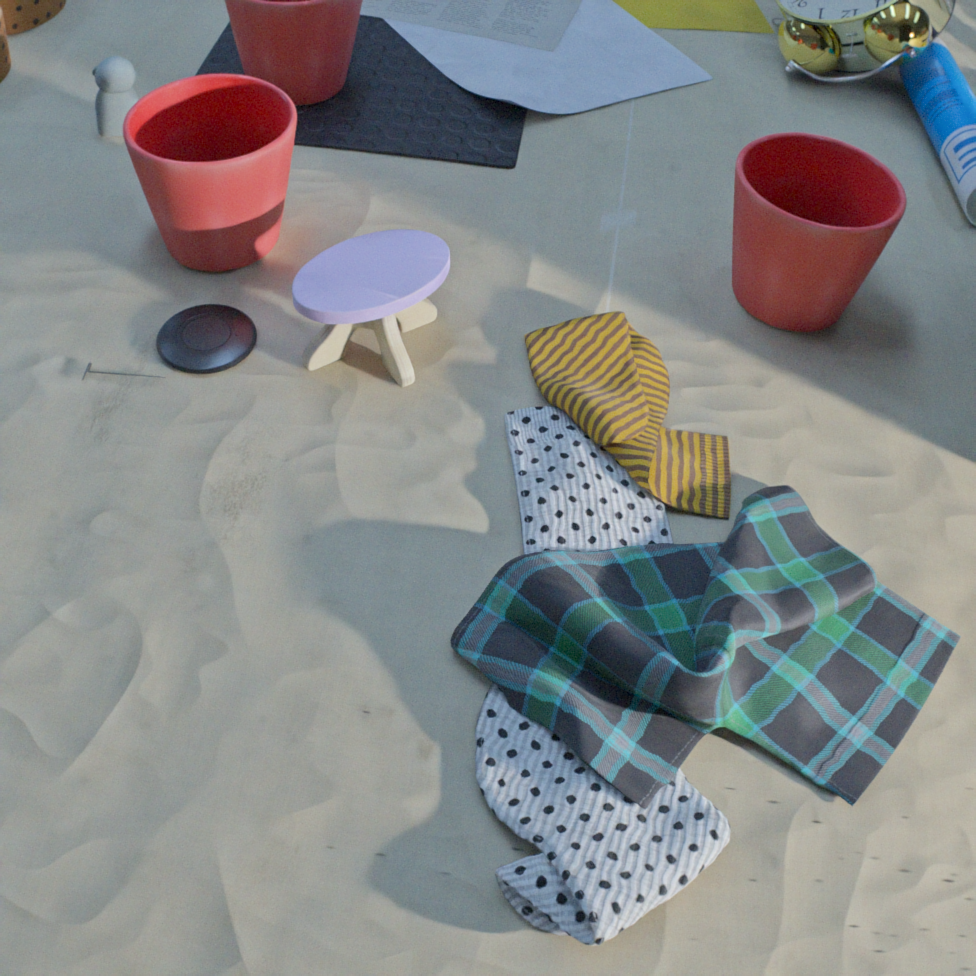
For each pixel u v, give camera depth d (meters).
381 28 0.972
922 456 0.690
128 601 0.587
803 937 0.494
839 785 0.539
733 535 0.622
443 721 0.555
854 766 0.546
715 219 0.828
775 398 0.713
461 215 0.809
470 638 0.572
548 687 0.547
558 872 0.490
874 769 0.546
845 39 0.930
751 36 1.019
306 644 0.578
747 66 0.980
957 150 0.854
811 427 0.699
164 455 0.652
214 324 0.714
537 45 0.965
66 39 0.951
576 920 0.484
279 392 0.689
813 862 0.518
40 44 0.945
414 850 0.512
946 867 0.518
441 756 0.543
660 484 0.653
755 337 0.748
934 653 0.594
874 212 0.735
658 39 0.996
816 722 0.561
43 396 0.676
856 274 0.710
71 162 0.830
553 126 0.892
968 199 0.831
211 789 0.523
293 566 0.609
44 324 0.716
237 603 0.591
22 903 0.479
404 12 0.990
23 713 0.540
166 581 0.597
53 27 0.965
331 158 0.846
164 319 0.724
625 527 0.631
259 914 0.487
